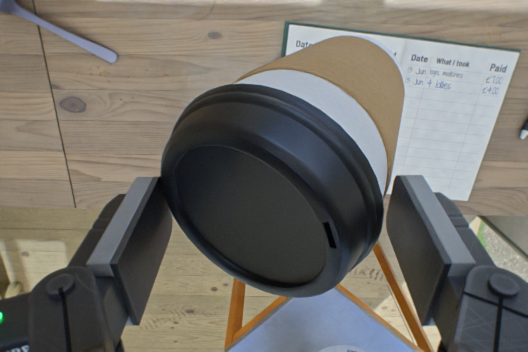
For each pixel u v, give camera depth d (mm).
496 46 470
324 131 81
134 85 490
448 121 498
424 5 451
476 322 62
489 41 468
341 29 460
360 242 88
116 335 80
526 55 474
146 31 463
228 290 1741
